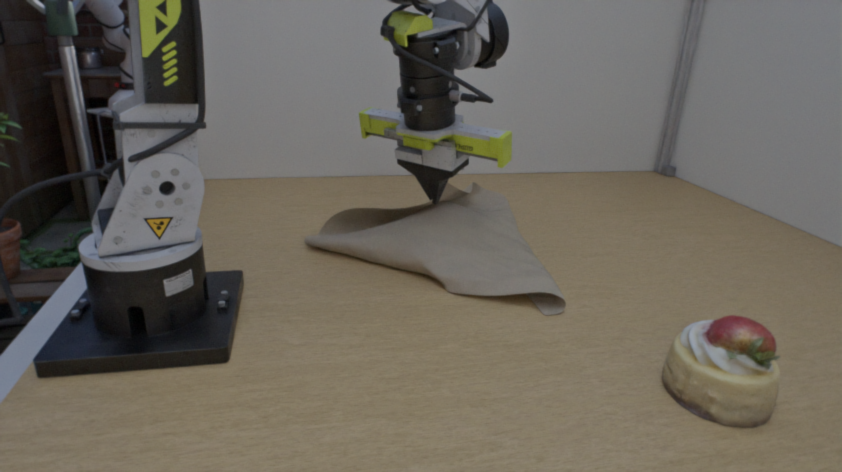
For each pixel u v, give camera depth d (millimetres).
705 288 585
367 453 343
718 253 680
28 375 401
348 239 615
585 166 1035
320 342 459
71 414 364
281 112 881
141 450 337
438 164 575
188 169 415
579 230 738
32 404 371
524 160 1004
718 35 915
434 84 528
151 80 382
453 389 407
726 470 340
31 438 342
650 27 959
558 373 430
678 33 974
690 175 996
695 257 665
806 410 398
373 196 844
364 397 394
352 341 462
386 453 344
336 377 415
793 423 384
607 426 375
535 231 728
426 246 586
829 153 729
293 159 914
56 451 333
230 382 404
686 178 1007
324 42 855
